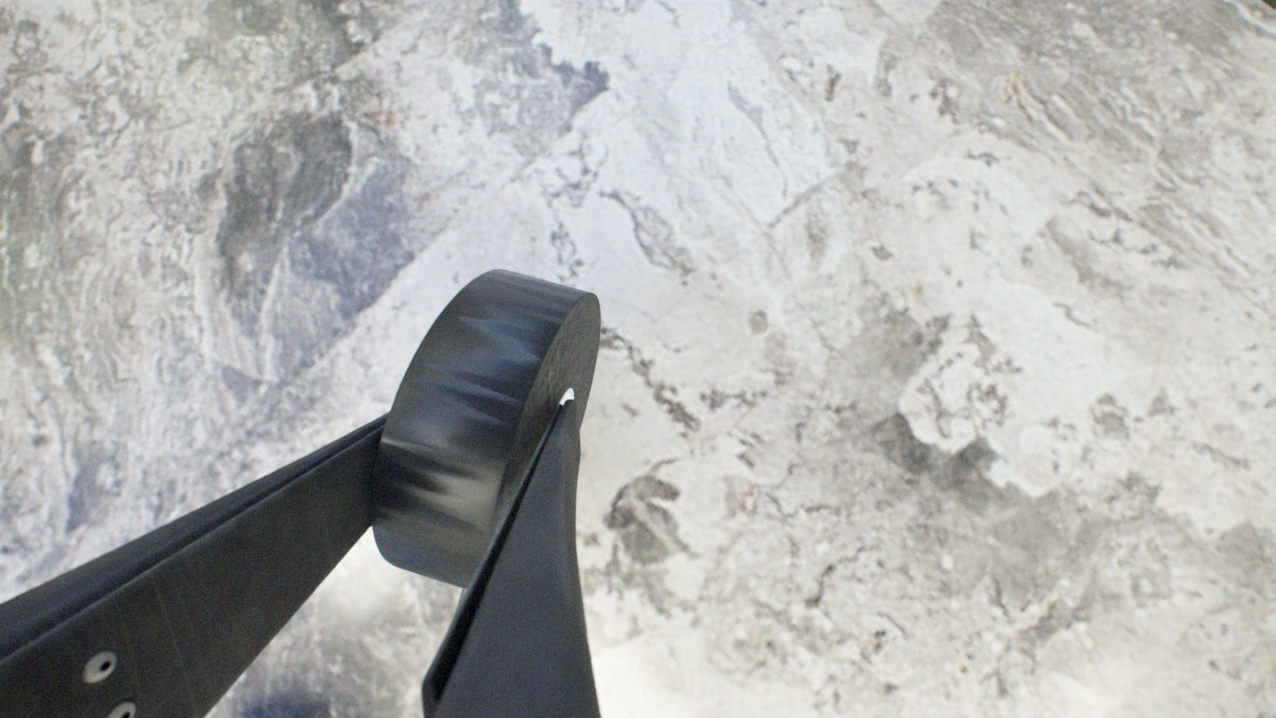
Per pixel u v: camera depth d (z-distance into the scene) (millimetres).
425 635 158
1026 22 184
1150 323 167
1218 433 162
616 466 164
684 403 167
